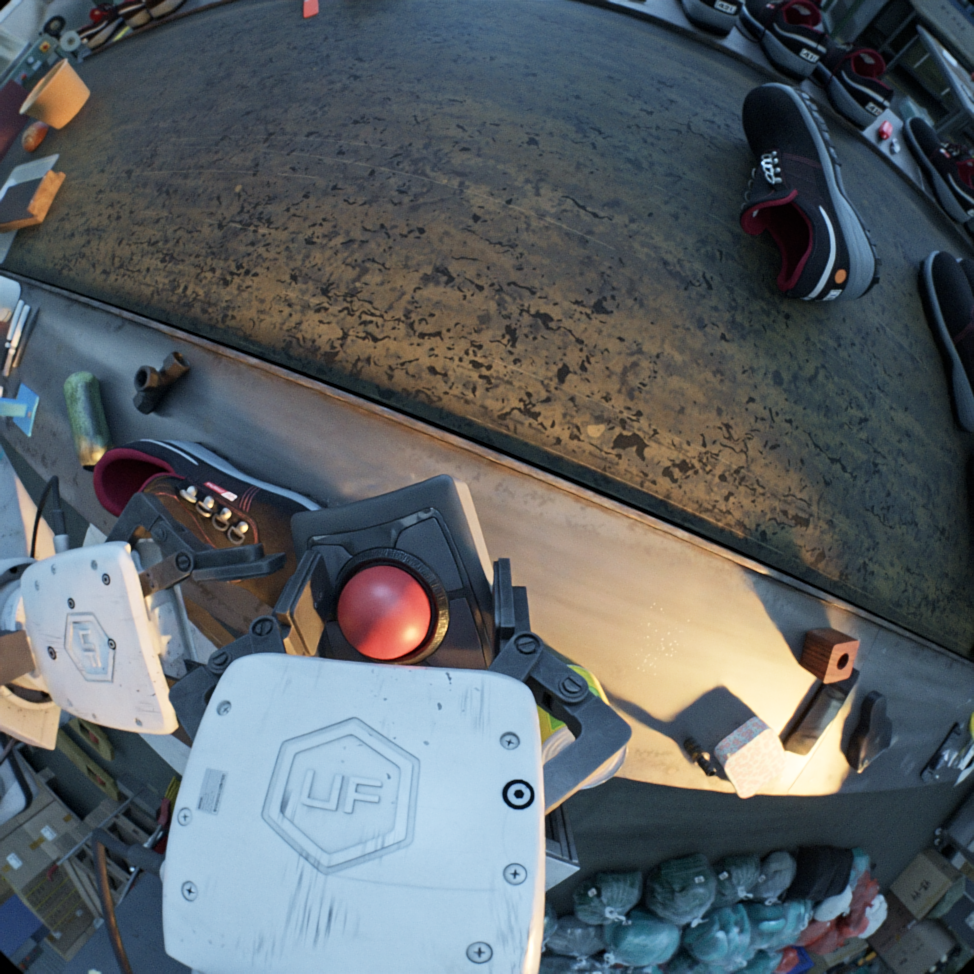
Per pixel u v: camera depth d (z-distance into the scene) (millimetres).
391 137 363
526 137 360
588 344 366
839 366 360
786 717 370
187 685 109
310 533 186
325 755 81
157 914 510
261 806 66
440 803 73
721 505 367
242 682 96
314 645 154
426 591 178
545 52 355
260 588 300
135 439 376
